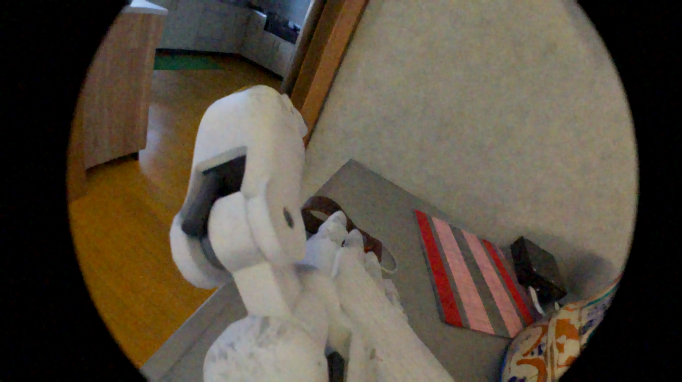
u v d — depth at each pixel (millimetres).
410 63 323
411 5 297
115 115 1054
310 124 381
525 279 285
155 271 916
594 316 135
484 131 326
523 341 177
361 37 328
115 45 867
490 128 323
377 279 143
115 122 1072
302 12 4113
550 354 137
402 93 339
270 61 3954
